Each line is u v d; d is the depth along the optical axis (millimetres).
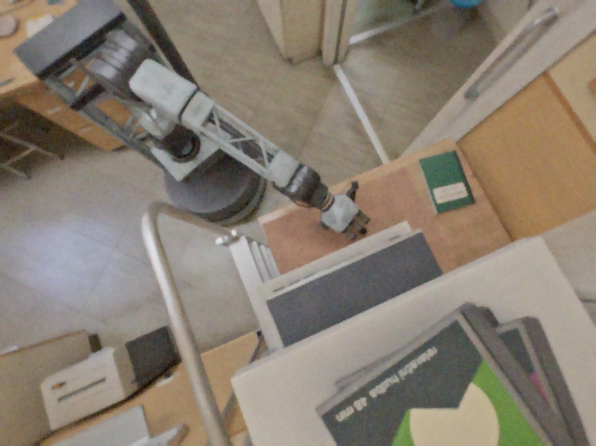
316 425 204
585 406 204
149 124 843
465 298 219
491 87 803
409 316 217
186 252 1766
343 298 376
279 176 619
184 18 2084
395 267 383
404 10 2074
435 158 941
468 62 1988
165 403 939
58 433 1205
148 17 761
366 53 2011
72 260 1766
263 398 208
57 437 1139
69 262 1764
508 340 193
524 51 725
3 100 1838
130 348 1310
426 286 229
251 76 1988
